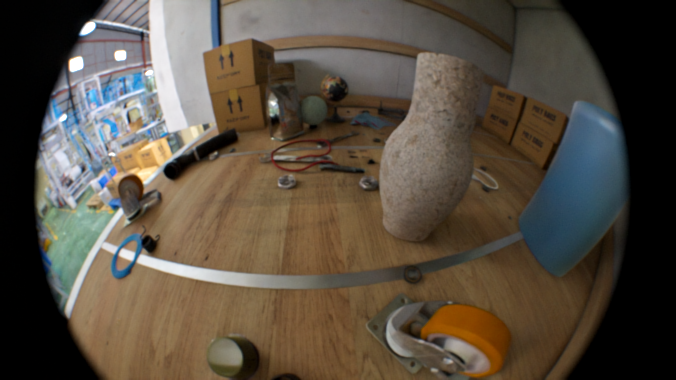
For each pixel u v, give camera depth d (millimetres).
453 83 138
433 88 157
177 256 254
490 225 326
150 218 324
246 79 663
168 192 422
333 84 768
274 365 144
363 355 160
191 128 1621
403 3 717
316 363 152
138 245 246
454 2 614
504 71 947
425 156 189
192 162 564
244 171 509
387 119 1034
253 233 322
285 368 143
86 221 962
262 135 774
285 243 307
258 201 398
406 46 954
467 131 170
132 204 297
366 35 923
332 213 371
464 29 774
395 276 253
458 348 87
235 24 749
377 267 270
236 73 633
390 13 790
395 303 214
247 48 562
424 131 189
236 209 374
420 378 122
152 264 222
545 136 593
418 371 131
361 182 443
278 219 354
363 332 187
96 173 2726
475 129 1192
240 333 173
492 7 507
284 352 161
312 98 716
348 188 441
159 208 359
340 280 252
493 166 600
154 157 1383
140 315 133
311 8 763
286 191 429
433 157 184
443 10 688
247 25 779
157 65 789
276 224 343
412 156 200
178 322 156
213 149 625
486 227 322
